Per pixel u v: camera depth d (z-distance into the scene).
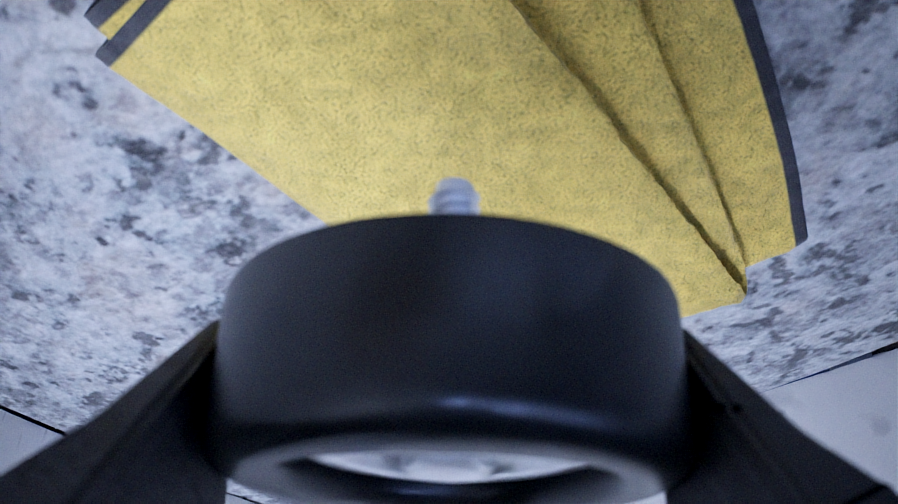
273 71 0.145
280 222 0.214
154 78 0.146
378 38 0.139
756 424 0.067
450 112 0.156
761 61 0.164
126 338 0.268
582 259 0.066
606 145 0.163
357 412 0.058
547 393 0.058
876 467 0.279
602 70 0.155
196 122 0.160
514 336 0.060
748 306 0.263
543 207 0.183
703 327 0.274
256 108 0.153
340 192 0.177
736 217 0.211
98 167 0.190
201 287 0.240
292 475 0.086
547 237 0.066
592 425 0.059
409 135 0.161
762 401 0.071
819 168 0.200
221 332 0.076
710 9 0.151
